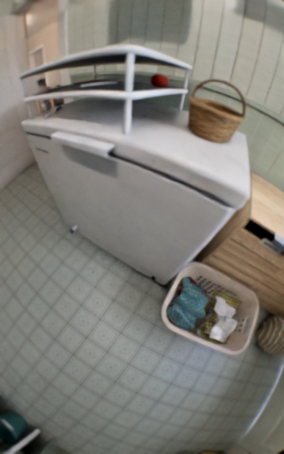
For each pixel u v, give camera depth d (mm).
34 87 2733
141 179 394
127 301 893
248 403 386
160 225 493
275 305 694
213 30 225
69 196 729
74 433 290
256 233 777
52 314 796
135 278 981
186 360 679
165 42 370
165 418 425
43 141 500
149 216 491
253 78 322
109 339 750
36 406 376
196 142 350
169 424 389
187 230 437
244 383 513
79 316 813
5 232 1095
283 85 253
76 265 1002
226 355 672
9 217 1188
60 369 596
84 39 446
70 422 353
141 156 334
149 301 899
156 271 803
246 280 715
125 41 422
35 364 579
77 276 959
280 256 472
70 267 990
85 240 1116
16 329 688
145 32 349
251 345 686
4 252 990
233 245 610
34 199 1326
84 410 439
